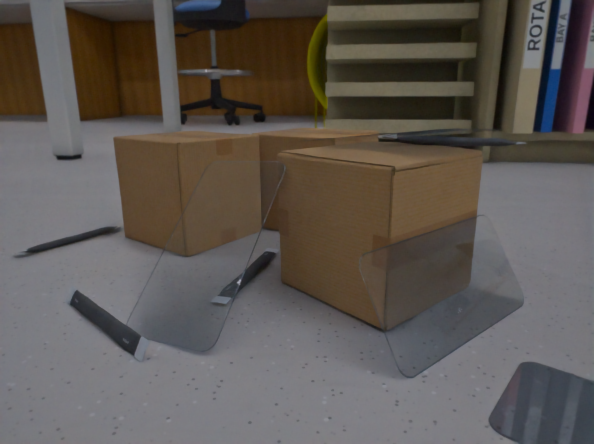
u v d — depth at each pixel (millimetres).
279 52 2960
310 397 217
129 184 435
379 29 1129
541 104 922
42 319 293
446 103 1174
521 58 859
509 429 195
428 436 192
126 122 2540
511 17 917
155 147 395
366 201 263
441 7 967
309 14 2793
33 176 821
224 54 3002
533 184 735
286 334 274
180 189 387
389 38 1145
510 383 226
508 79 924
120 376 233
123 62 3092
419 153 294
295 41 2930
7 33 3125
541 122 920
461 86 984
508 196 648
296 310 305
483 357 249
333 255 294
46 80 980
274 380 230
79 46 2675
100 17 2878
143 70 3092
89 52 2779
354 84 1008
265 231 483
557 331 277
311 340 267
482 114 976
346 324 286
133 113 3184
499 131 954
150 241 435
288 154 311
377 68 1169
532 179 778
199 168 397
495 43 907
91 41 2797
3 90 3243
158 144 392
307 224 308
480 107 993
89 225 507
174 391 221
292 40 2930
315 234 304
